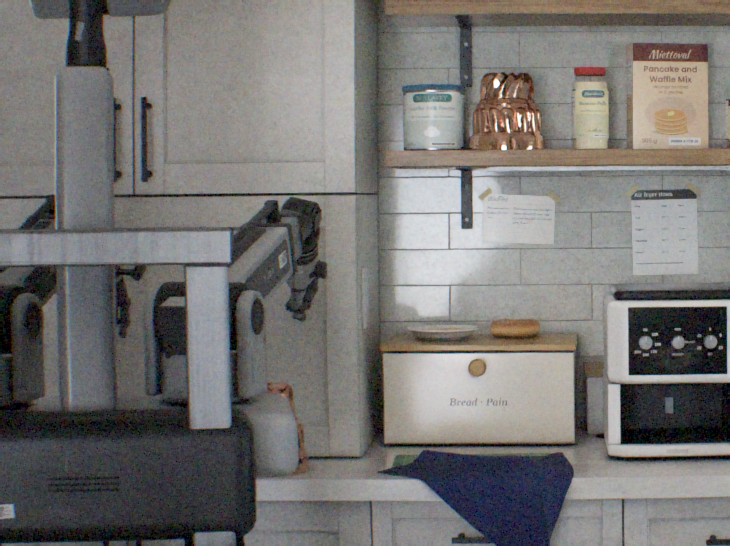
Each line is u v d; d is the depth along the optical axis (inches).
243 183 119.51
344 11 119.58
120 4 90.84
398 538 113.41
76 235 82.84
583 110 130.57
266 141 119.83
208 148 119.58
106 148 87.54
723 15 128.67
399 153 126.39
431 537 113.55
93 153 87.17
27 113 118.65
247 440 85.75
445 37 135.43
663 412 128.31
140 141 118.94
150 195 123.93
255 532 112.80
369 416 127.30
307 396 120.56
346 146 119.89
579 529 114.16
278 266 103.08
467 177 135.69
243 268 97.85
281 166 119.65
